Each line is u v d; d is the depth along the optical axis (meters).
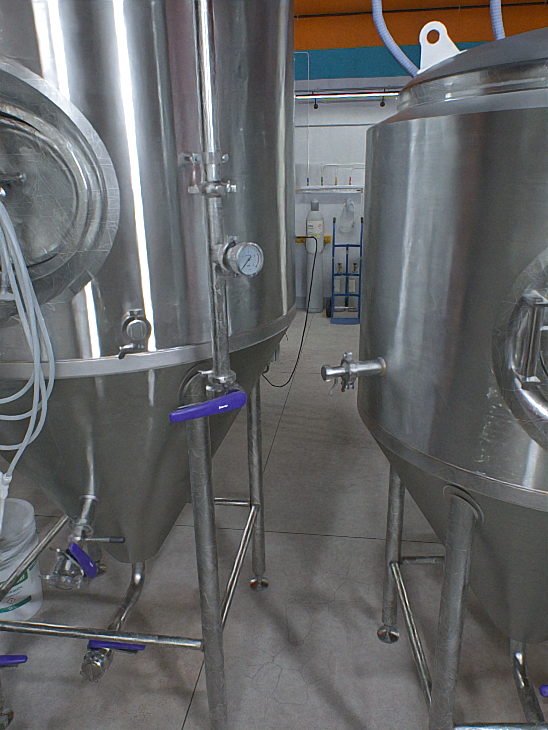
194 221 1.270
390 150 1.214
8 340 1.236
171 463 1.662
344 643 2.270
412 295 1.215
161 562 2.764
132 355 1.286
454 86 1.109
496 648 2.233
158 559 2.786
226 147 1.281
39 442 1.466
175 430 1.545
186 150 1.214
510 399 1.097
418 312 1.208
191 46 1.166
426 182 1.122
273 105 1.395
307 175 7.290
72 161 1.144
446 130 1.059
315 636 2.307
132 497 1.710
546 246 0.986
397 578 2.062
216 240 1.177
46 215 1.246
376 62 6.770
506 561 1.375
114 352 1.272
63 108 1.096
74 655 2.237
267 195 1.430
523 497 1.138
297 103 7.037
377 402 1.415
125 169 1.165
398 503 2.066
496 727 1.506
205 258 1.312
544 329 0.991
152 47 1.123
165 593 2.559
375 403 1.427
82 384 1.293
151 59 1.128
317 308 7.546
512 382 1.091
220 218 1.169
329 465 3.646
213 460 3.737
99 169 1.156
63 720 1.970
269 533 2.970
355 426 4.195
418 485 1.400
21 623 1.805
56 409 1.352
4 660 1.584
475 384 1.136
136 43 1.107
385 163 1.241
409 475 1.403
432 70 1.198
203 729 1.929
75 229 1.190
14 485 3.478
